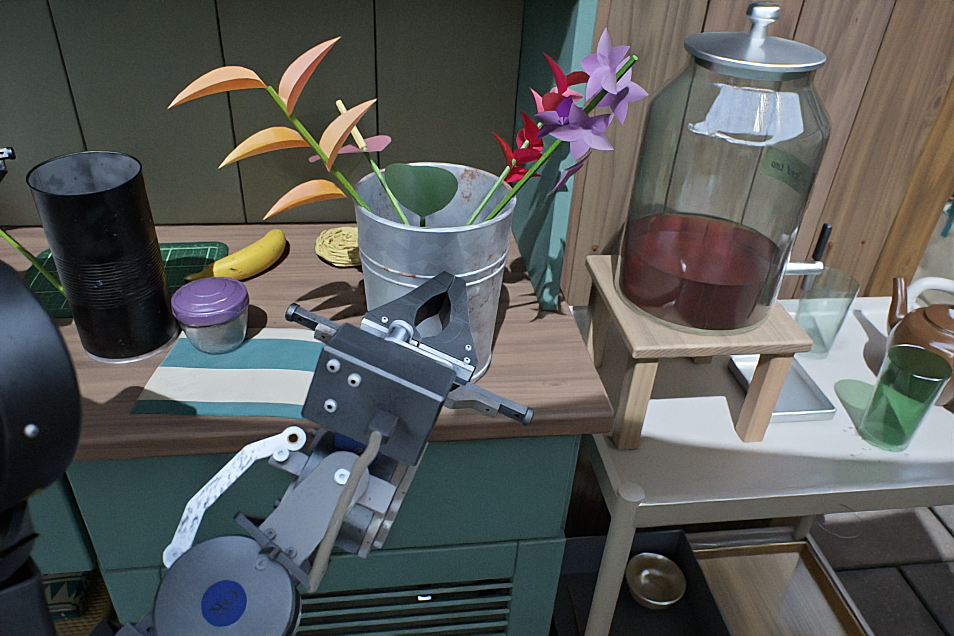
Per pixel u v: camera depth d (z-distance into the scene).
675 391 1.023
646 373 0.849
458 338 0.500
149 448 0.692
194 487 0.748
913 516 1.797
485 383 0.777
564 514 0.882
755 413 0.911
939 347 0.970
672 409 0.990
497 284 0.717
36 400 0.251
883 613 1.561
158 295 0.767
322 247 0.968
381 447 0.371
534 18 0.890
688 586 1.398
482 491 0.808
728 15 0.999
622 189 1.129
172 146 0.983
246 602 0.342
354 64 0.954
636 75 1.030
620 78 0.544
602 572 0.891
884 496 0.863
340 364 0.356
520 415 0.483
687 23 0.998
